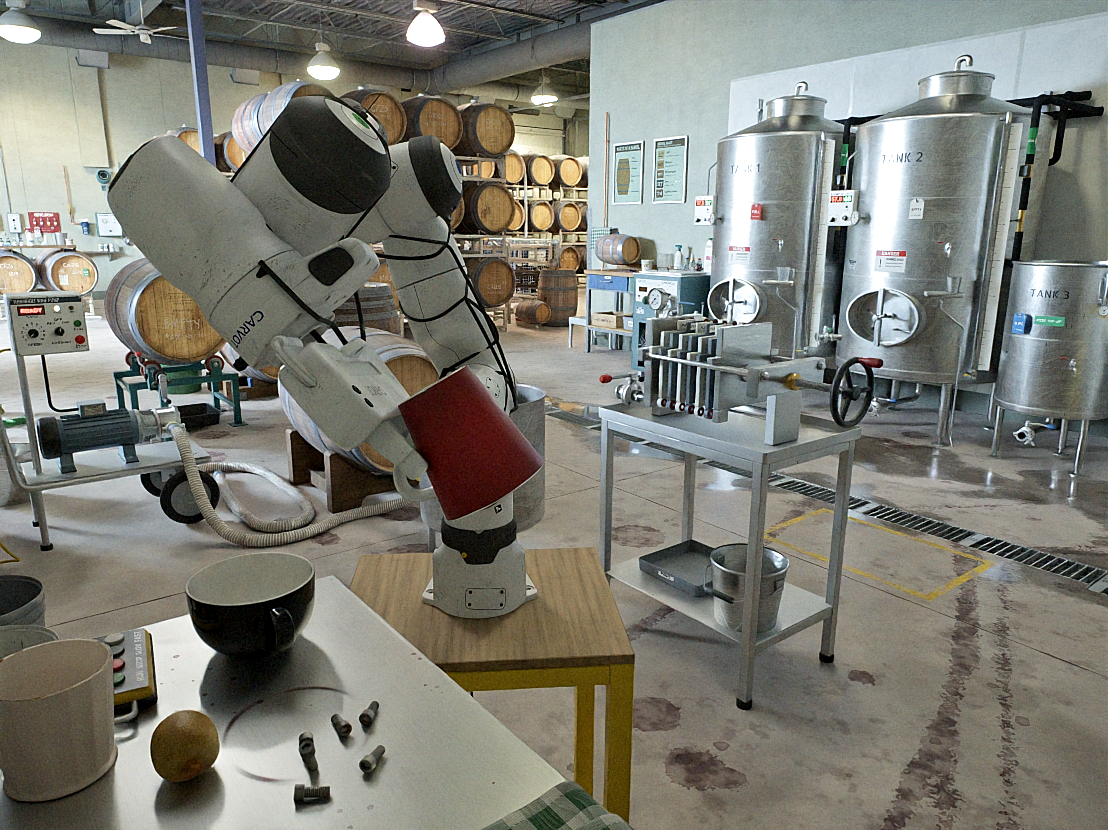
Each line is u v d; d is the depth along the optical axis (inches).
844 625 104.21
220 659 29.93
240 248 22.52
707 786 74.04
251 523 135.35
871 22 231.90
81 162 531.72
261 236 23.08
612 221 332.42
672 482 162.38
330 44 617.36
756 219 214.93
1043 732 82.23
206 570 31.07
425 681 28.55
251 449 184.87
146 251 22.77
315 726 25.95
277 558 32.49
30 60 504.38
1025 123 172.63
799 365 85.05
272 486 158.69
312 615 33.35
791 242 213.53
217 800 22.59
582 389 255.10
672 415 98.92
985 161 173.60
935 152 176.25
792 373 84.46
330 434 20.49
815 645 99.17
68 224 533.95
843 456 89.36
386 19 546.57
